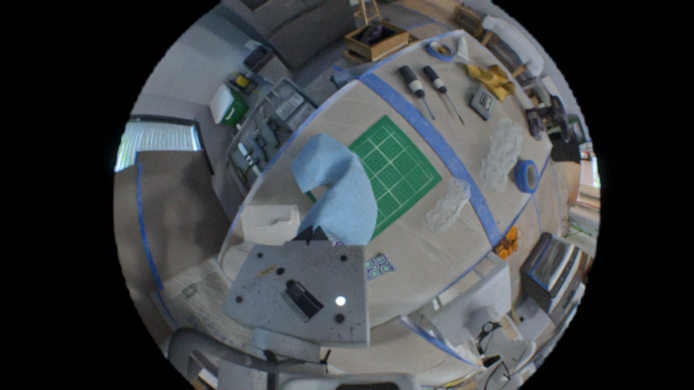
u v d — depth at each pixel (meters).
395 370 0.510
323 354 0.545
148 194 0.223
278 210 0.425
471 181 0.337
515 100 0.243
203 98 0.911
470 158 0.329
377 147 0.362
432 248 0.381
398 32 0.794
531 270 0.879
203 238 0.539
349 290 0.100
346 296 0.096
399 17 0.846
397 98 0.334
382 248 0.402
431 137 0.339
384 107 0.344
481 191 0.336
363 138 0.363
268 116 0.599
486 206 0.339
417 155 0.350
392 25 0.726
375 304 0.435
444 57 0.262
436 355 0.452
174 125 0.509
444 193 0.356
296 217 0.425
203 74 0.610
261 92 1.290
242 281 0.100
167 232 0.315
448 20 0.676
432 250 0.382
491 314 0.334
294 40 0.733
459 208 0.355
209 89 0.890
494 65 0.212
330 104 0.361
